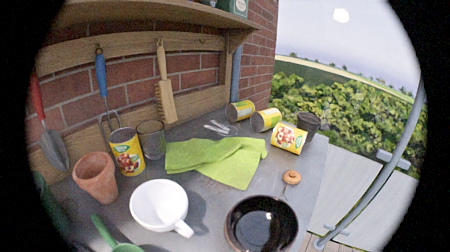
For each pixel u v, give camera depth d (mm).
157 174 348
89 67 290
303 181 350
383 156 417
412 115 290
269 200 243
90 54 263
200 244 205
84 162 231
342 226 603
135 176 328
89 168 239
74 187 237
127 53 352
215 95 714
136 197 220
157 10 282
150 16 329
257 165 399
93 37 250
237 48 717
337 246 707
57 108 238
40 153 181
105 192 219
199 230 231
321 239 749
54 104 227
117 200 252
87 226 170
